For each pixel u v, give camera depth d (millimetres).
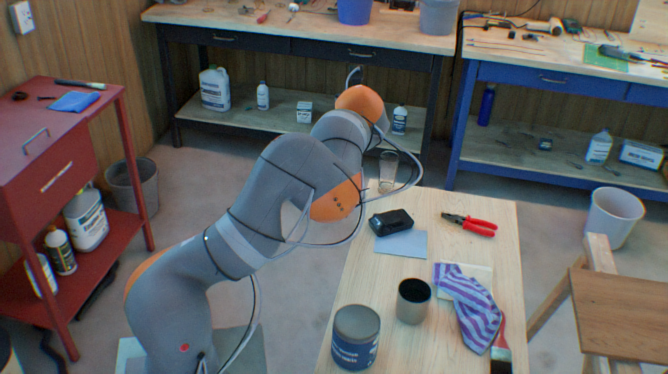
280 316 2338
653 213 3035
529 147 3113
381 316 1353
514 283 1461
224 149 3415
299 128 3183
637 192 2871
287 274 2547
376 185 1812
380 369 1223
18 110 1922
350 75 1567
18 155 1681
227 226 1078
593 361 1917
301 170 1067
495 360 1232
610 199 2844
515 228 1654
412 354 1260
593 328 1412
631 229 2681
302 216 1090
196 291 1095
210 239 1081
